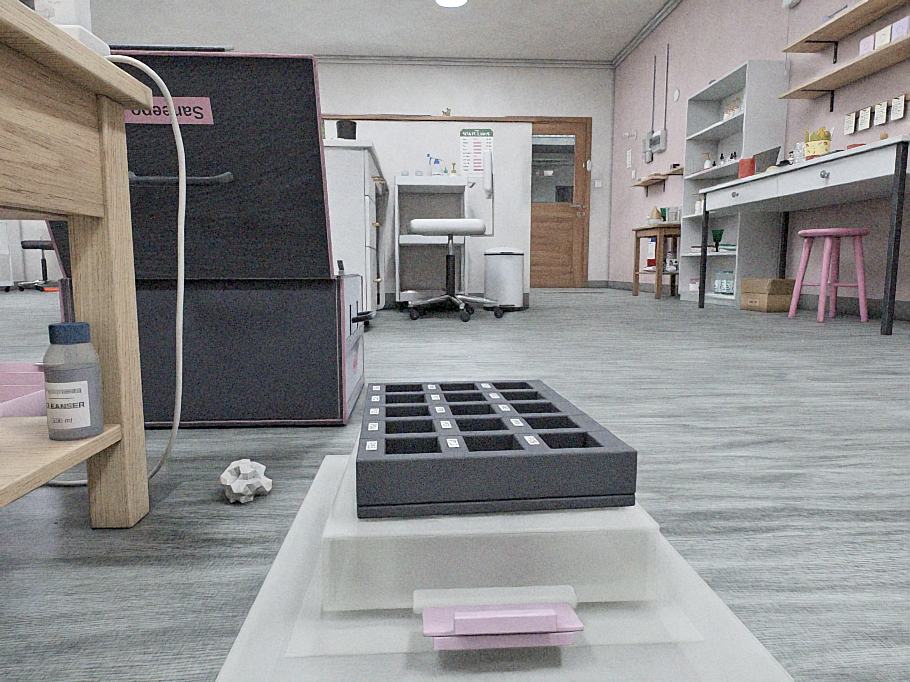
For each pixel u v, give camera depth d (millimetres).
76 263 569
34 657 404
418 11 5755
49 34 440
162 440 909
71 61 469
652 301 4603
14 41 425
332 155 2314
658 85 5909
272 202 881
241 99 810
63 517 630
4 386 1037
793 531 596
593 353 1827
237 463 677
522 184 3749
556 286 7472
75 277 570
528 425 406
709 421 1022
